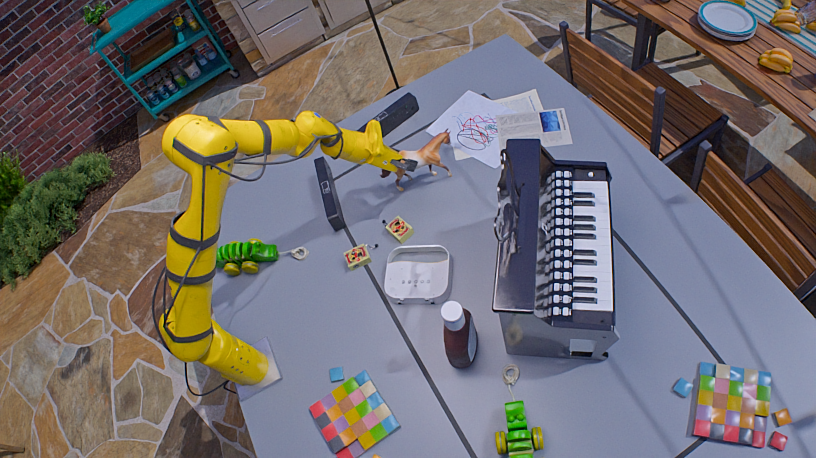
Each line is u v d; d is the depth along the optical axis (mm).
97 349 2490
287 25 3202
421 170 1360
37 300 2871
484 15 3172
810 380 805
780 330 878
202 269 786
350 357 1114
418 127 1454
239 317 1253
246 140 811
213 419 2091
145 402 2223
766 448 770
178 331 833
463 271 1160
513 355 1021
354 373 1091
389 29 3352
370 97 2982
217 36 3576
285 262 1310
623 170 1192
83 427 2231
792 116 1343
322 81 3207
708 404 838
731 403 823
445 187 1307
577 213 949
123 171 3325
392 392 1045
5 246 3050
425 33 3211
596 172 988
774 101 1387
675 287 999
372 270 1226
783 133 2101
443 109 1469
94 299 2707
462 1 3326
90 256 2931
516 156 949
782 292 916
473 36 3068
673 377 902
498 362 1021
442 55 3032
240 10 2968
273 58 3367
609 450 865
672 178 1142
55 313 2748
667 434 848
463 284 1141
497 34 3019
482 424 960
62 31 2919
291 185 1461
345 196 1381
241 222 1435
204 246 753
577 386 950
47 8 2738
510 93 1436
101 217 3116
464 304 1114
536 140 958
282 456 1023
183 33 3215
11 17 2628
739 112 2239
